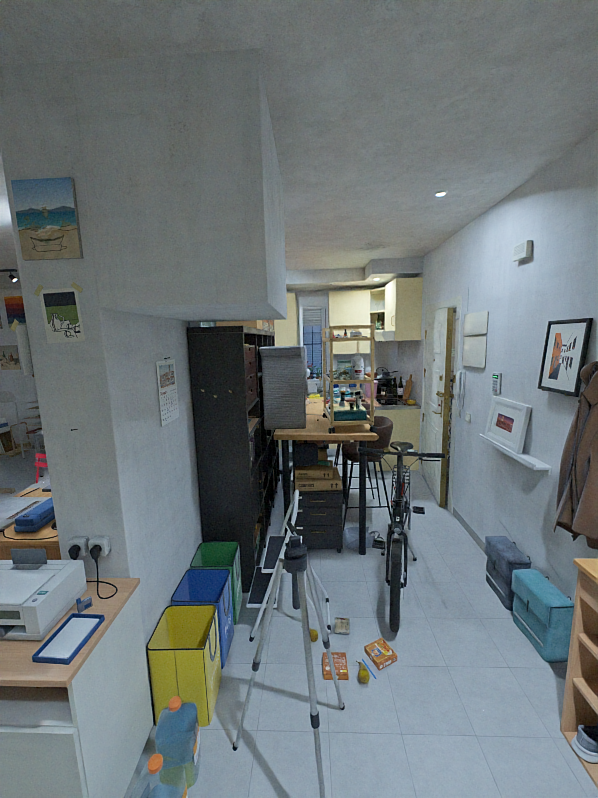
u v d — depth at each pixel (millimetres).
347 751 1490
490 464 2704
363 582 2519
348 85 1313
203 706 1580
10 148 1217
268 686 1780
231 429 2260
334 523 2796
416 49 1157
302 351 2738
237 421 2250
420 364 4362
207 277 1260
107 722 1221
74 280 1281
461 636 2043
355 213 2657
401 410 4422
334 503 2769
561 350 1883
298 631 2111
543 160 1924
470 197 2411
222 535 2385
